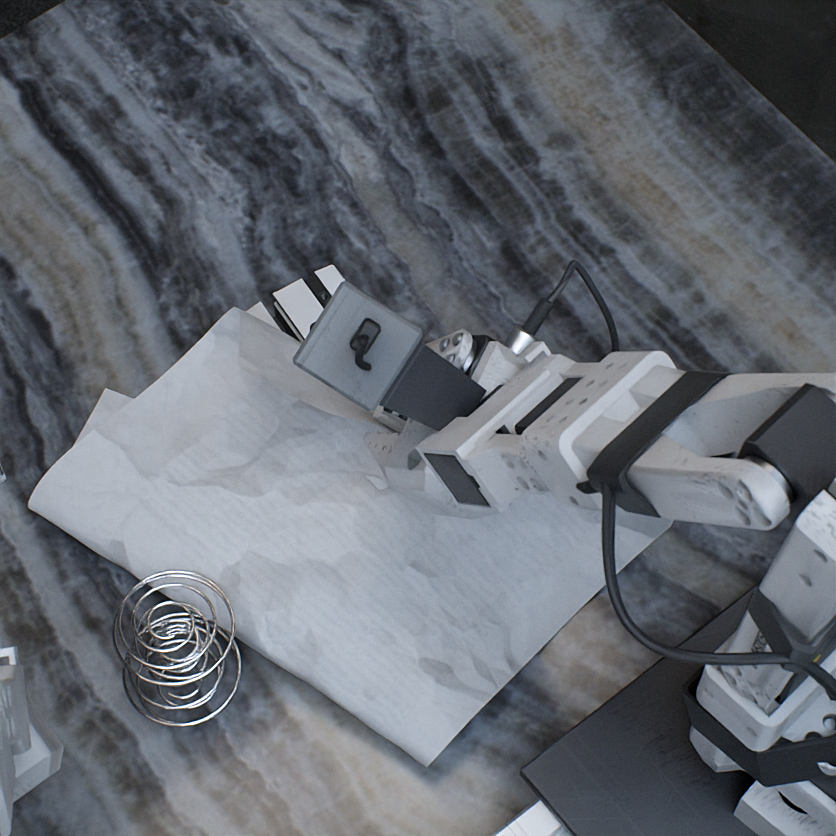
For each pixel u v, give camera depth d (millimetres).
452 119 1029
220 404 923
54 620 905
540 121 1028
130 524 889
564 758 828
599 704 887
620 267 989
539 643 896
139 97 1035
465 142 1023
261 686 891
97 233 998
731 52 2012
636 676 893
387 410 768
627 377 704
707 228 999
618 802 820
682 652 652
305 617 869
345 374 755
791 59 2007
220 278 986
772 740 736
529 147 1021
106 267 989
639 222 1001
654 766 827
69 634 902
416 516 900
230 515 889
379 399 757
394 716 858
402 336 754
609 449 678
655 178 1013
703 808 819
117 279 986
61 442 946
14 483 936
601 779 824
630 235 997
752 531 925
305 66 1044
